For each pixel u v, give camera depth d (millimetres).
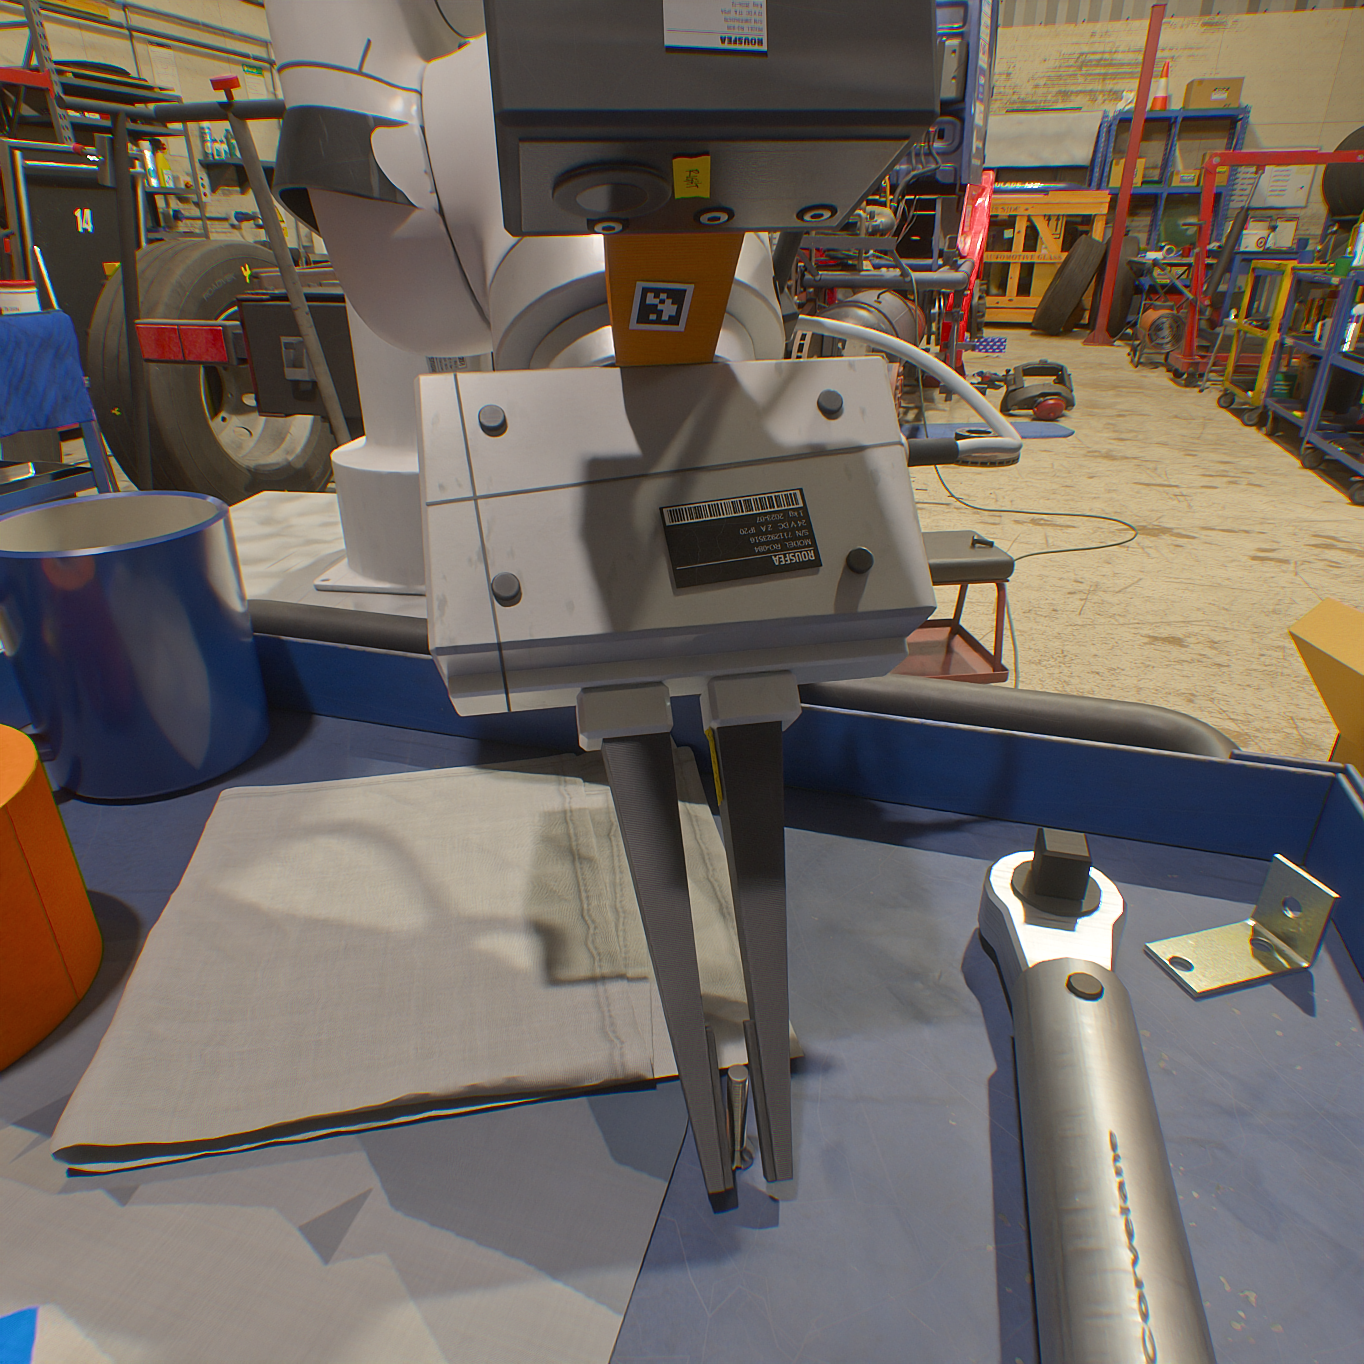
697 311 197
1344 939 269
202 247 3093
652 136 135
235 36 6460
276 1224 192
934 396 6539
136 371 2503
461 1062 221
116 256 3696
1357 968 261
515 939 265
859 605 206
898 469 217
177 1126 206
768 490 211
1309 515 3766
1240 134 10137
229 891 284
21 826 225
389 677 379
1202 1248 189
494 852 303
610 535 204
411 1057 224
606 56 129
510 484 204
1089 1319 150
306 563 611
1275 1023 243
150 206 5965
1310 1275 184
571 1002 242
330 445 3793
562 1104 219
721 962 260
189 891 283
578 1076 217
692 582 203
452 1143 209
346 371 2126
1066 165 10679
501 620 195
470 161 231
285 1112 209
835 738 332
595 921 272
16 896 224
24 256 3340
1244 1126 215
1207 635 2643
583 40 128
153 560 307
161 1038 226
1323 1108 219
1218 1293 181
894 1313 178
